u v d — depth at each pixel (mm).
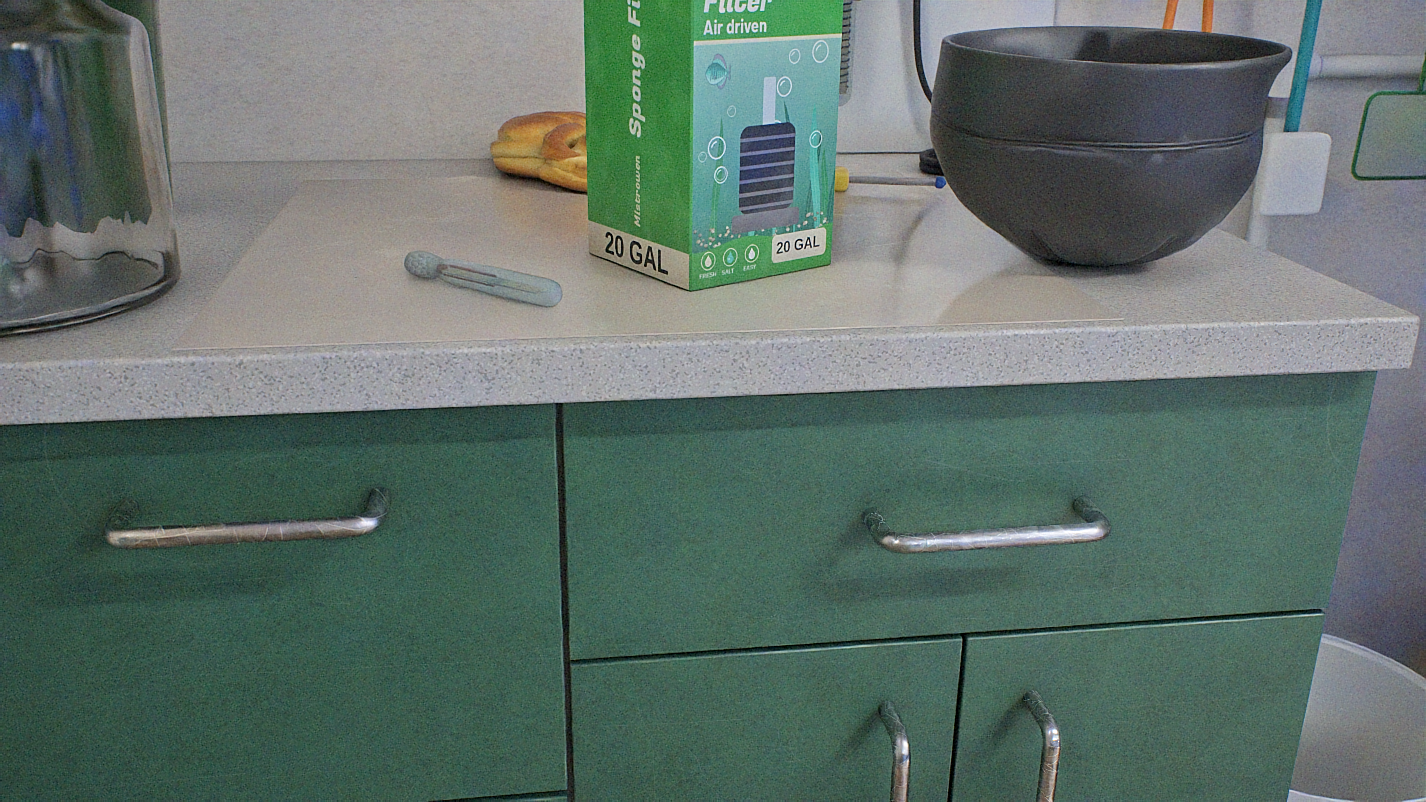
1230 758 834
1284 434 753
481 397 644
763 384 665
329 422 663
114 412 619
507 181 1033
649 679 747
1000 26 1163
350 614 703
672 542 717
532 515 699
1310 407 749
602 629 730
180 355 617
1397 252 1312
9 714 694
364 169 1078
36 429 641
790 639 751
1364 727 1328
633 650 738
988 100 732
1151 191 719
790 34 721
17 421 613
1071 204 732
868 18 1142
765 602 740
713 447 700
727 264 741
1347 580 1451
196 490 665
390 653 715
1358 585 1456
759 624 745
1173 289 756
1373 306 728
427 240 841
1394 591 1466
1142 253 762
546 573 712
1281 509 771
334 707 722
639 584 724
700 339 653
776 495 717
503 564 706
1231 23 1200
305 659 709
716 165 715
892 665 769
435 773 747
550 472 691
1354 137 1260
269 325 662
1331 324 703
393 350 630
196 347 627
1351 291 758
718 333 663
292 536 638
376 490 675
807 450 710
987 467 731
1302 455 760
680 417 691
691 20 678
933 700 782
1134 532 761
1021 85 718
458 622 715
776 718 770
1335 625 1471
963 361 677
